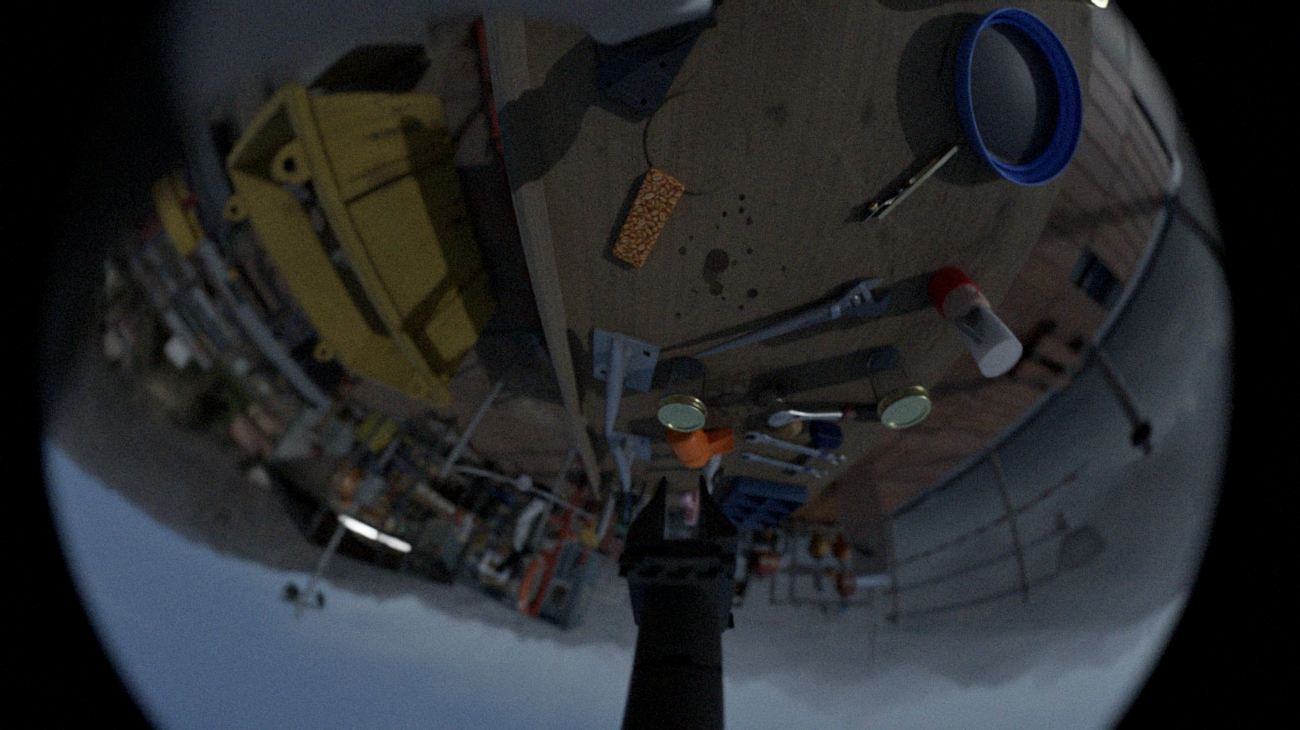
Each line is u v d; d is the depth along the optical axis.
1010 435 1.216
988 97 0.111
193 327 1.881
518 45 0.203
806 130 0.220
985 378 1.055
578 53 0.215
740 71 0.199
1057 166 0.094
